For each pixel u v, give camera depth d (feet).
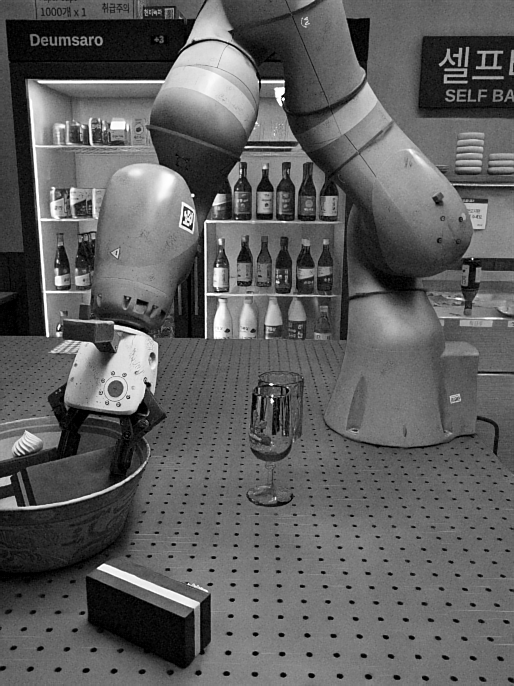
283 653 1.871
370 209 3.137
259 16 2.746
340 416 3.562
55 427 2.835
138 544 2.432
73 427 2.455
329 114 2.973
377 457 3.252
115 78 7.388
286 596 2.126
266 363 5.024
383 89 9.236
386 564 2.314
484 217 9.567
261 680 1.759
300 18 2.690
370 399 3.429
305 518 2.637
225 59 2.623
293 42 2.769
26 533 2.117
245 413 3.893
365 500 2.795
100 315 2.529
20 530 2.104
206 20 2.882
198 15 2.973
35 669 1.793
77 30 7.269
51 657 1.839
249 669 1.799
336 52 2.831
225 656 1.849
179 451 3.307
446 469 3.116
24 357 5.146
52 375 4.650
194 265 7.725
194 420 3.758
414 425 3.371
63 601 2.091
